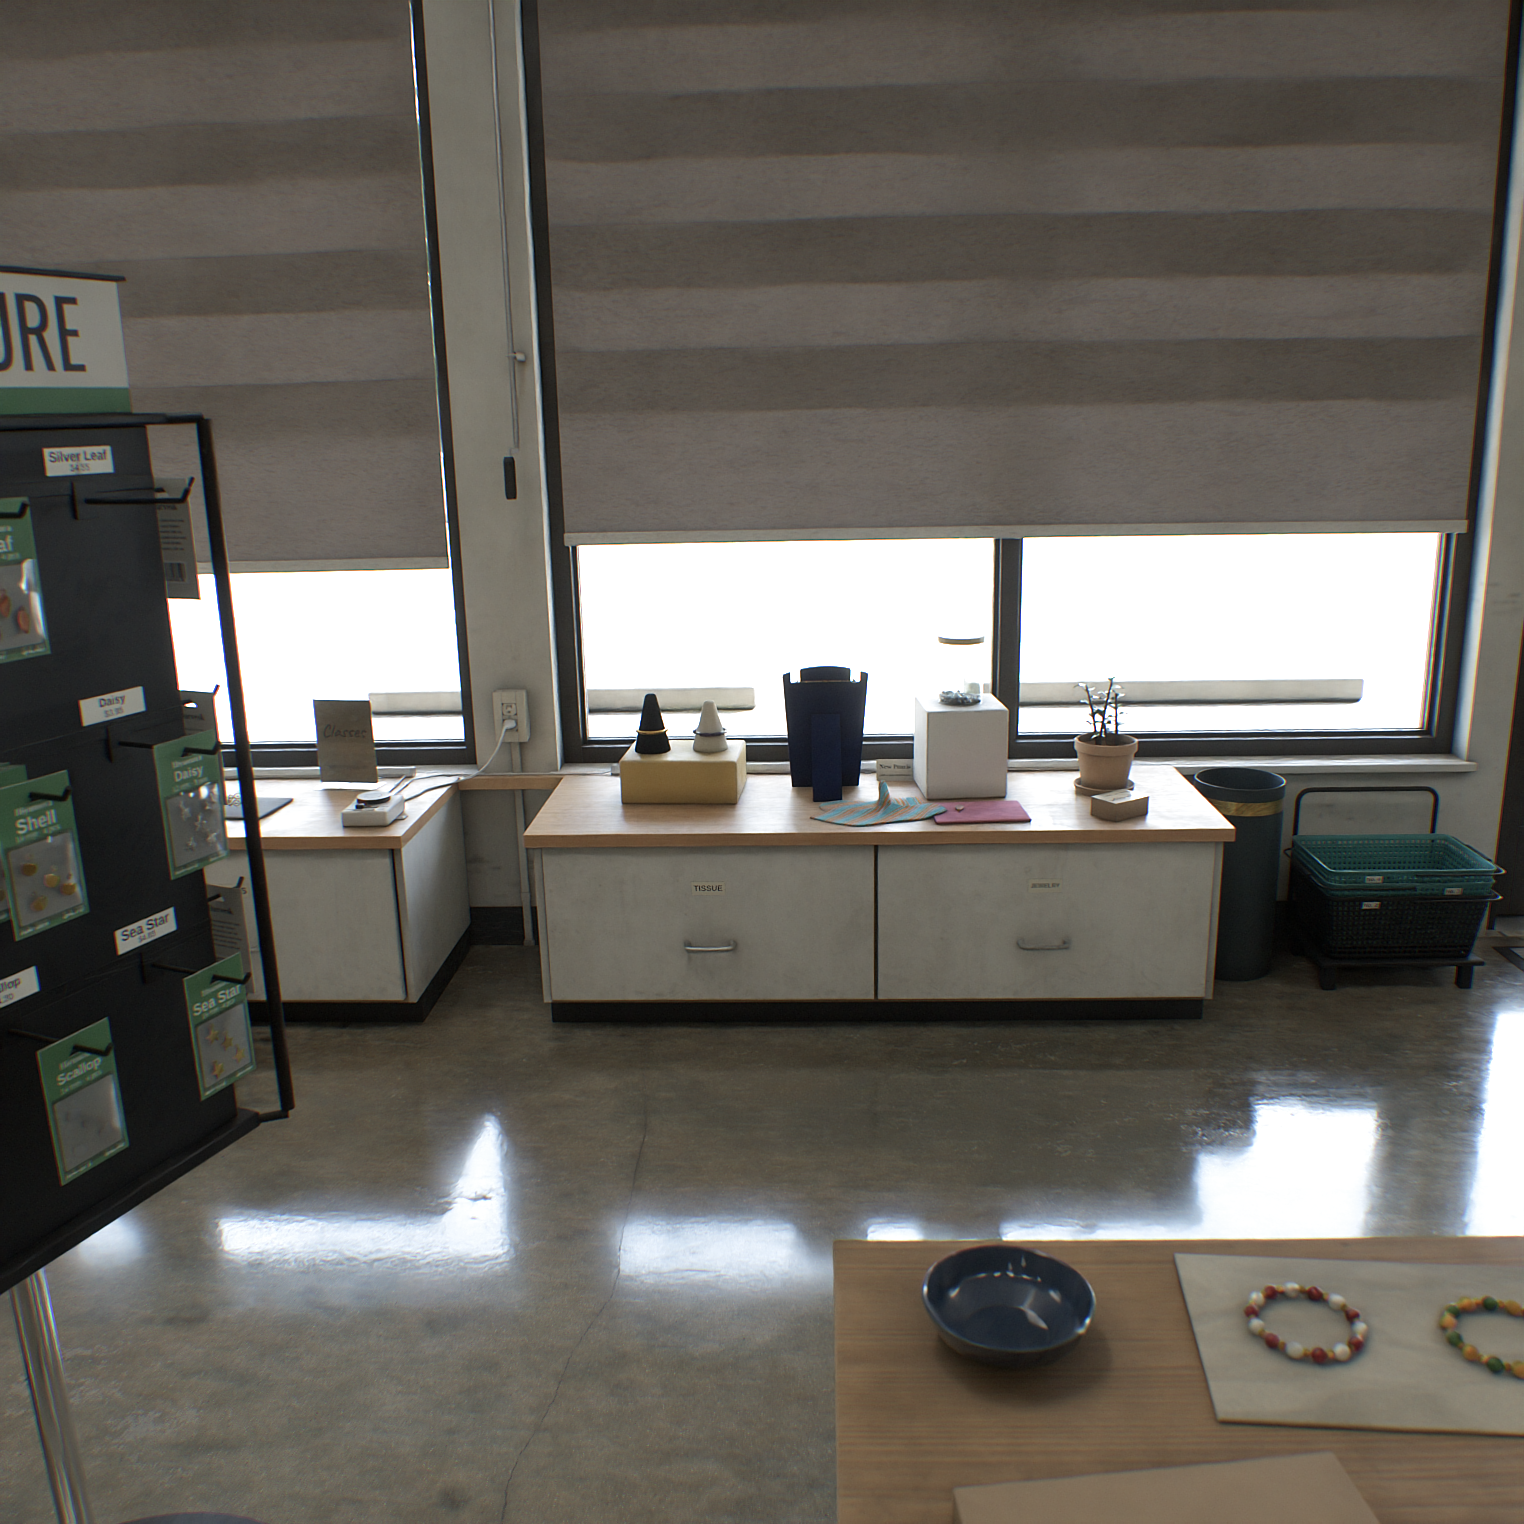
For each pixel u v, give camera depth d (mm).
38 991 1067
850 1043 2845
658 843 2773
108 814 1117
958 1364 761
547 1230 2204
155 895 1170
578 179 2998
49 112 3001
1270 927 3103
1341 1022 2881
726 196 2996
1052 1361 738
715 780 2949
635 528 3189
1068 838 2737
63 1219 1105
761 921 2823
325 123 2986
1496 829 3253
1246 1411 713
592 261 3040
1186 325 3027
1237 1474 635
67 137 3012
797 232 3008
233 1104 1277
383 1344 1931
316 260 3061
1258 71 2889
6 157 3028
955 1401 732
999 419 3094
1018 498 3138
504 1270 2100
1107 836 2733
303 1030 2956
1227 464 3099
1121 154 2942
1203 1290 814
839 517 3165
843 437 3117
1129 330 3034
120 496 1101
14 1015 1045
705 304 3055
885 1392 740
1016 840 2742
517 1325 1970
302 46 2948
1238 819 3008
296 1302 2028
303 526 3217
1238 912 3061
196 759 1101
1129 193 2962
